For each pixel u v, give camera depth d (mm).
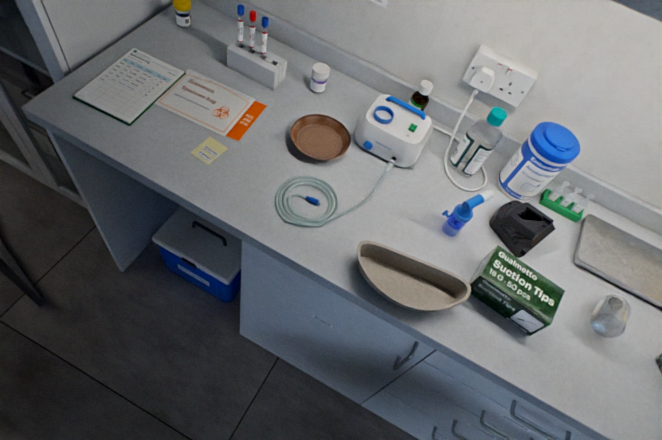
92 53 1126
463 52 1049
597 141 1056
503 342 902
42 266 1698
